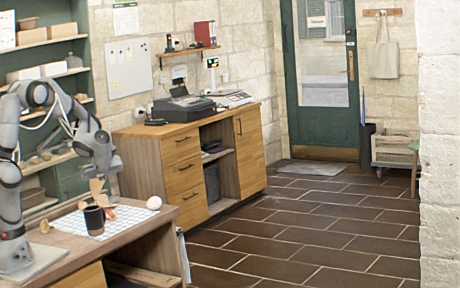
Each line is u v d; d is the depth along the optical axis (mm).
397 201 5150
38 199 3486
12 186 1721
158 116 4596
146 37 4632
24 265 1806
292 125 6731
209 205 5032
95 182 2476
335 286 3622
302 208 5111
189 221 4502
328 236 4447
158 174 4233
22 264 1809
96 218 2128
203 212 4663
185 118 4469
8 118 1754
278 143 6785
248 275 3832
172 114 4520
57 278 1847
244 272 3880
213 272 3893
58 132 3842
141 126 4515
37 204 3484
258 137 5350
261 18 6252
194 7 5195
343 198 5319
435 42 2253
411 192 5373
